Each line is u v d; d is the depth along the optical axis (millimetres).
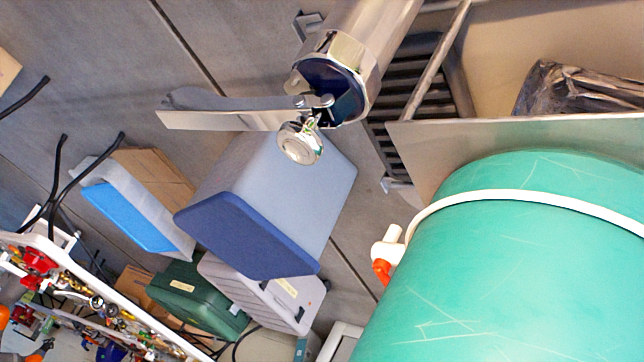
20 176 4326
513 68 506
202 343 4560
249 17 1642
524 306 323
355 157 2031
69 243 4933
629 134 332
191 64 1984
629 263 328
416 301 363
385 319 382
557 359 311
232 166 1991
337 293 3402
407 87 580
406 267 400
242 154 1981
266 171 1856
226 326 3759
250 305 3119
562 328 316
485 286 337
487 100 553
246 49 1776
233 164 1997
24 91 2857
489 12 467
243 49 1782
